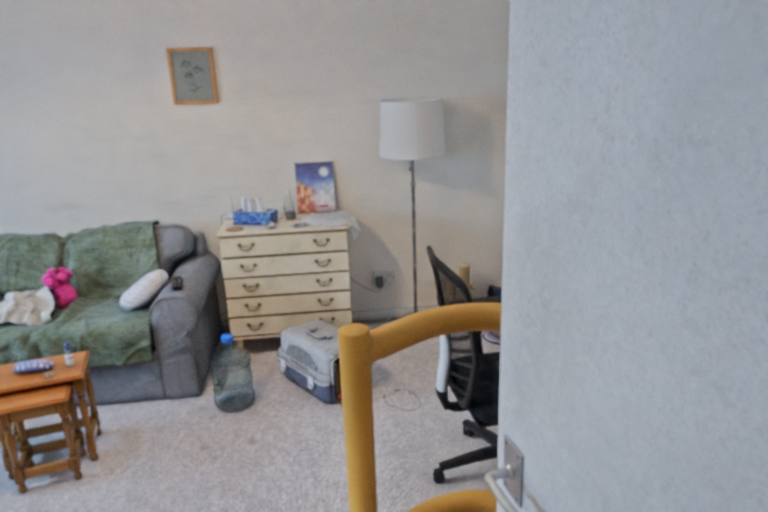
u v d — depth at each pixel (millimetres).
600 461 791
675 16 579
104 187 3741
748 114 513
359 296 4141
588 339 783
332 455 2771
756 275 524
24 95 3538
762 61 495
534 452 971
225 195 3834
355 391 1523
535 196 871
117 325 3122
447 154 3906
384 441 2859
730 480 581
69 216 3772
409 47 3681
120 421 3106
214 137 3720
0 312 3126
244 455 2795
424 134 3424
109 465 2765
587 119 730
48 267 3481
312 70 3662
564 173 791
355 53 3659
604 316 744
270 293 3583
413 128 3405
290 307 3623
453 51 3716
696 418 614
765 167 504
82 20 3451
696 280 591
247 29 3555
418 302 4201
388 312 4184
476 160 3939
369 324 4137
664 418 661
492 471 1043
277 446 2851
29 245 3485
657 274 643
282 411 3137
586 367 796
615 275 713
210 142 3726
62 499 2560
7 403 2519
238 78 3631
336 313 3664
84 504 2525
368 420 1562
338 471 2661
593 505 821
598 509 810
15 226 3757
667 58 594
